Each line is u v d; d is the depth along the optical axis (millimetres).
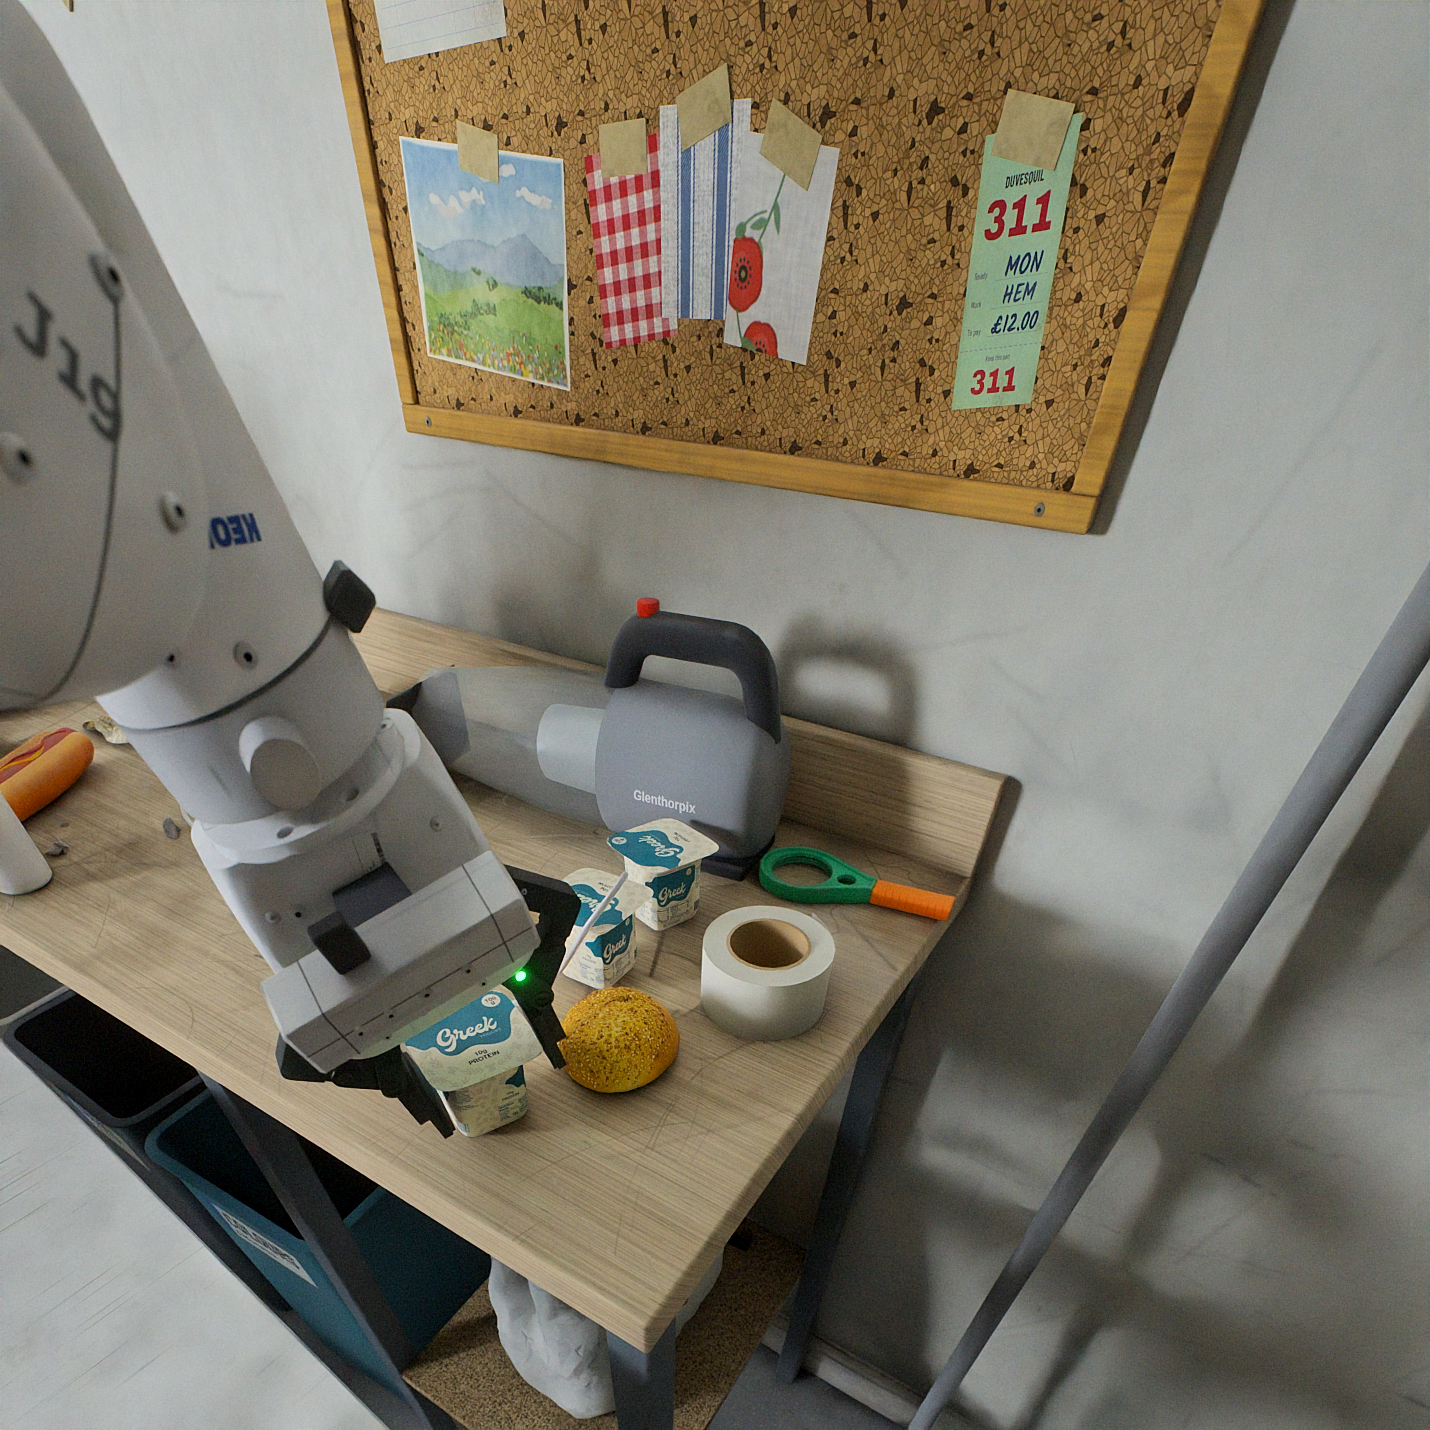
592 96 430
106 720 731
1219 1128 621
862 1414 1227
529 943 260
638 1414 495
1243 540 407
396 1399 1236
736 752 510
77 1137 497
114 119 597
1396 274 332
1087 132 347
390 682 792
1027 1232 674
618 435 529
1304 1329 697
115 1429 378
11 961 1248
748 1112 432
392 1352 885
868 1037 504
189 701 200
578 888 477
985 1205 819
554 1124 425
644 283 470
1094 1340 859
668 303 470
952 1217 859
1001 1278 716
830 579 525
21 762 625
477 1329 956
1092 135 347
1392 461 364
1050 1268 825
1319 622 411
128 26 549
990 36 345
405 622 731
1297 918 501
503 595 674
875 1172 883
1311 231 337
